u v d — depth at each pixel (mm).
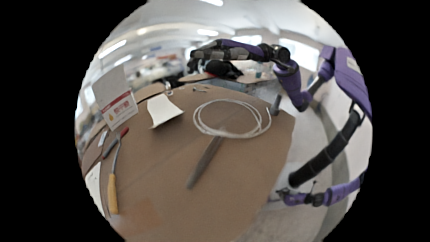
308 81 2469
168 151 138
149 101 256
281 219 518
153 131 171
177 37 3007
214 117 216
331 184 565
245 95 341
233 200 88
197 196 90
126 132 162
